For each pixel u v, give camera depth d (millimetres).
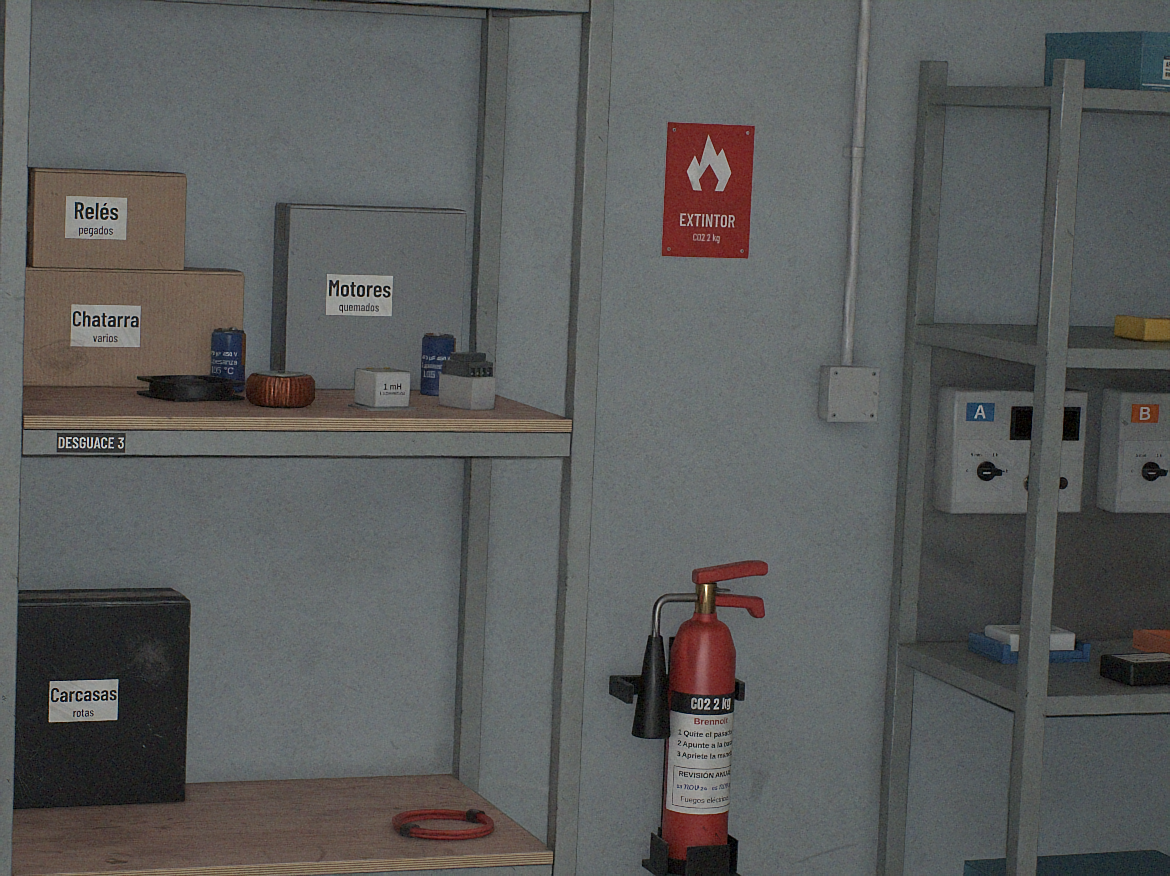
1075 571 4947
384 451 4049
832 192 4767
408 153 4527
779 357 4769
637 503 4716
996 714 4974
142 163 4393
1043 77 4869
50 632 4293
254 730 4549
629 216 4657
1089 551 4952
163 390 4161
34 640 4286
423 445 4066
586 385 4132
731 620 4793
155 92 4388
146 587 4468
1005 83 4847
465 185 4562
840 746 4884
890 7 4764
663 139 4661
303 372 4399
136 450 3935
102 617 4318
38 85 4330
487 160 4529
